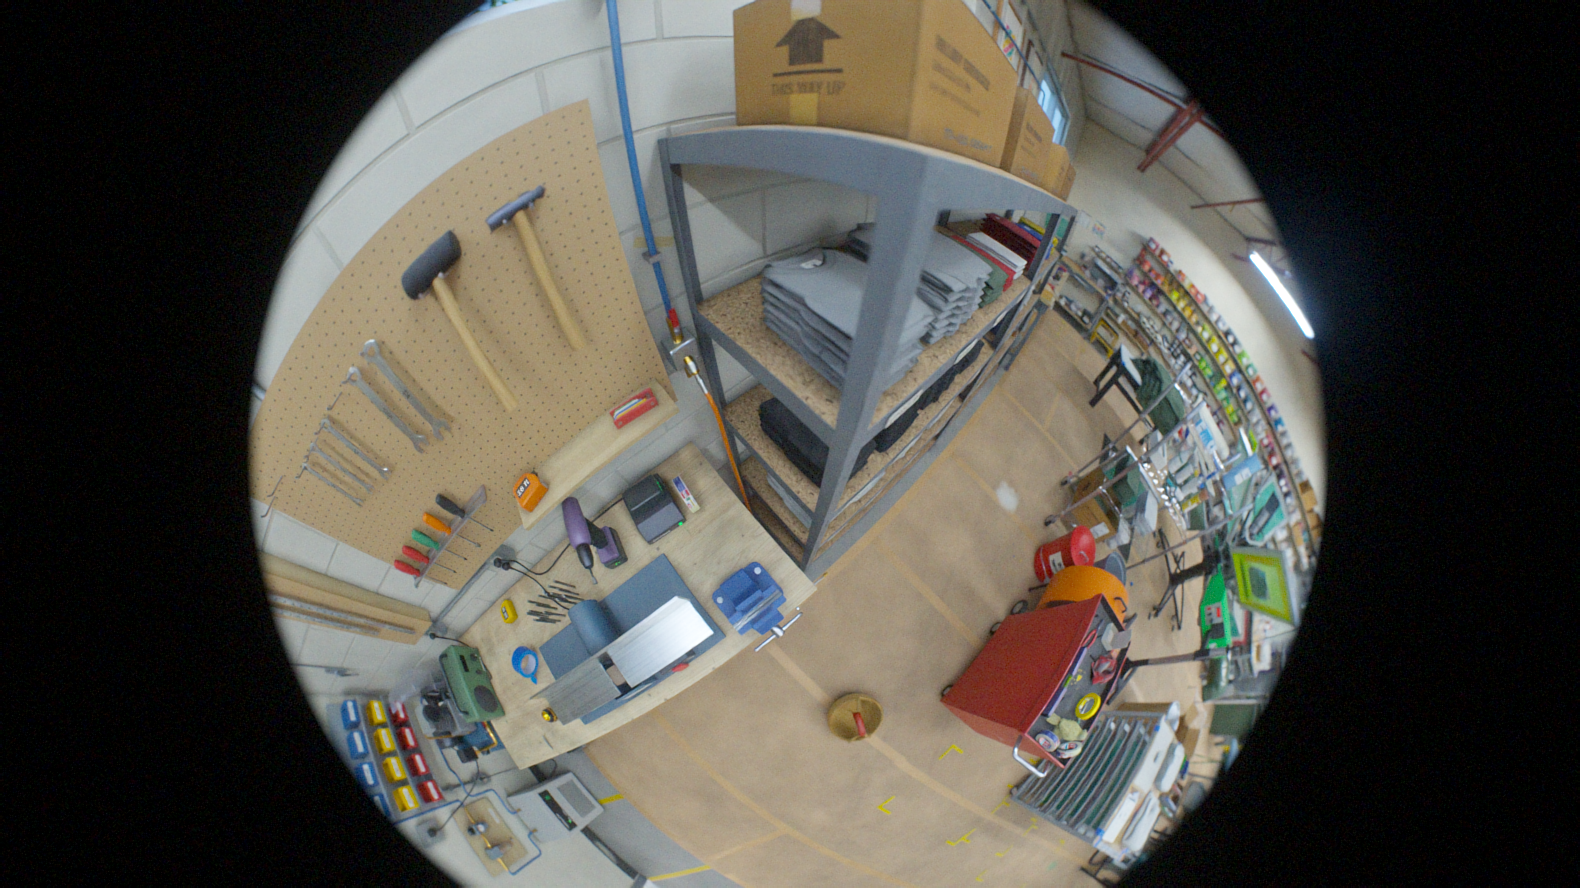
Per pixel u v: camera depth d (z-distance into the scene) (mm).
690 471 1009
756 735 1240
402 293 127
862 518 1863
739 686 1391
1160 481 1896
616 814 755
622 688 595
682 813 870
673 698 1325
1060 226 1646
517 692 567
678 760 1109
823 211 699
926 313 477
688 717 1273
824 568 1724
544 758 444
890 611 1594
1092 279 2436
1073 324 3199
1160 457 796
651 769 1043
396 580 287
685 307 676
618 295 479
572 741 523
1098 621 697
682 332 706
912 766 1074
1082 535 1314
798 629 1558
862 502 1343
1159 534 1492
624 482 950
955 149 233
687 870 524
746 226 606
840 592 1656
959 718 1121
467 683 421
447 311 200
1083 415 2307
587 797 752
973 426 2188
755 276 746
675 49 148
